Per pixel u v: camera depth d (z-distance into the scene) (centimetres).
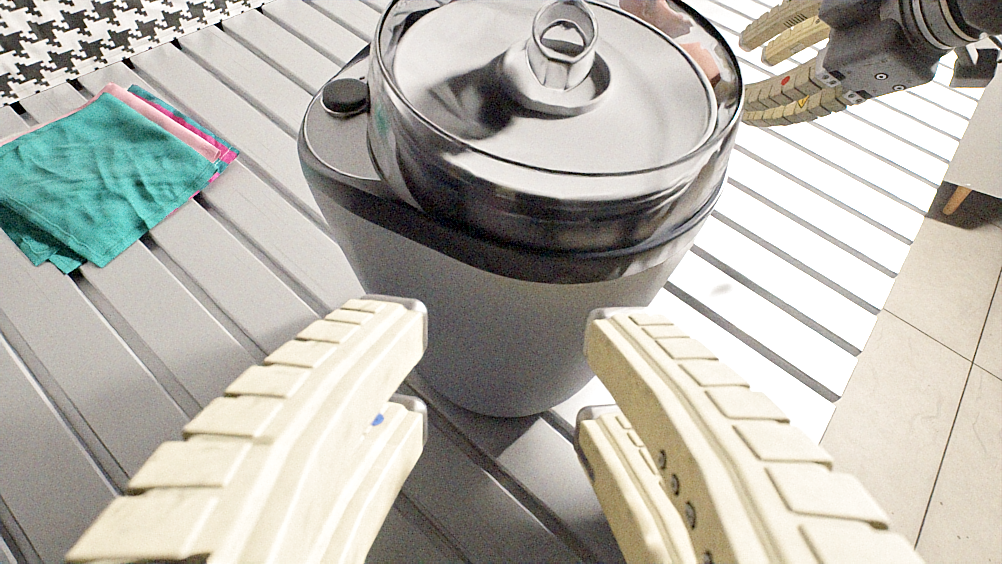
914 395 126.8
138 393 33.8
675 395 10.0
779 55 48.8
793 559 6.3
